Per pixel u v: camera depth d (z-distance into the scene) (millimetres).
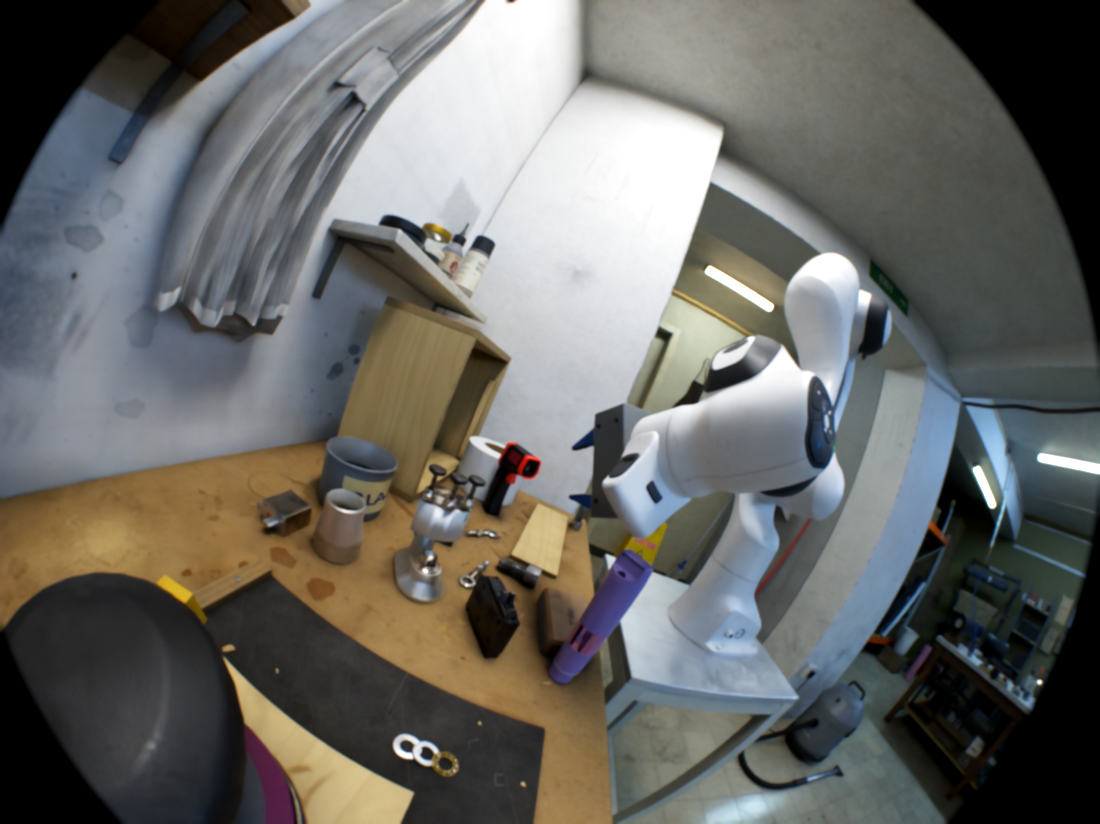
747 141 735
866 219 647
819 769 542
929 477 814
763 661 407
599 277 828
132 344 147
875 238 685
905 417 915
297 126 185
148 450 200
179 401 239
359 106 229
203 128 99
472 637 296
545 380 868
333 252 403
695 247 1692
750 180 856
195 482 249
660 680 323
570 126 785
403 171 437
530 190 825
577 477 879
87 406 99
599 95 756
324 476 380
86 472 102
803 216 838
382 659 212
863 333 328
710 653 408
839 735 570
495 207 838
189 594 59
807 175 695
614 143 777
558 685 267
